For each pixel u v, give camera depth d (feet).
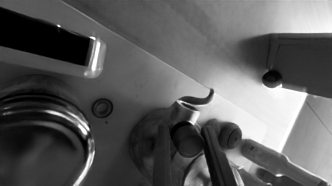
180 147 0.519
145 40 3.538
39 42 0.301
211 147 0.505
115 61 0.890
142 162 0.894
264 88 6.819
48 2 0.684
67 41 0.323
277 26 6.179
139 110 1.046
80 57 0.360
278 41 5.836
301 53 5.439
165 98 1.133
